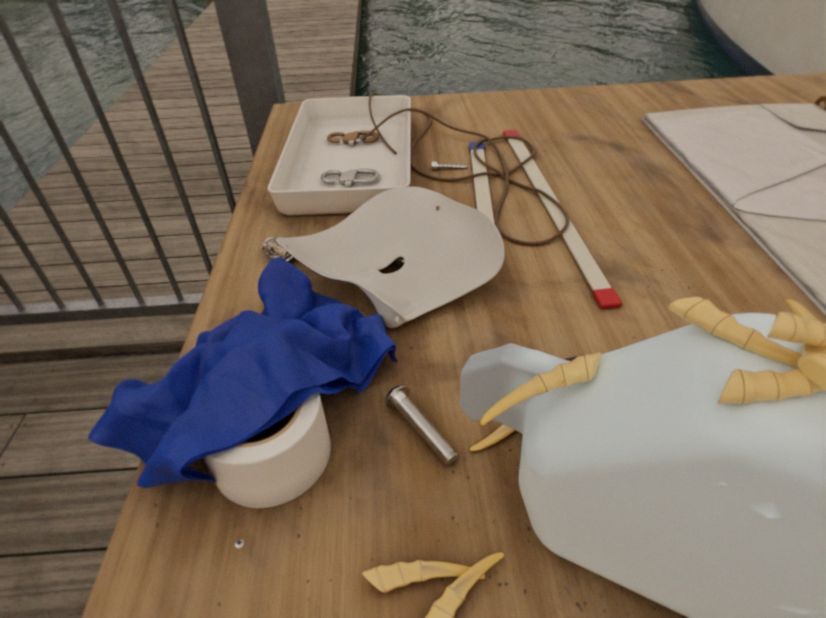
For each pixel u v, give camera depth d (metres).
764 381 0.189
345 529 0.316
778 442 0.182
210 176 2.332
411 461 0.349
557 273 0.490
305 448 0.314
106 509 1.176
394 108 0.750
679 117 0.714
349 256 0.493
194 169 2.388
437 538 0.310
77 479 1.235
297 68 3.387
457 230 0.488
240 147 2.542
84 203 2.195
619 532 0.249
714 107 0.729
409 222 0.502
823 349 0.190
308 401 0.325
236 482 0.309
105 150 2.572
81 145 2.631
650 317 0.442
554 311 0.451
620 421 0.224
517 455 0.349
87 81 1.090
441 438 0.347
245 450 0.301
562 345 0.422
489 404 0.305
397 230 0.503
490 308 0.457
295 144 0.670
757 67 4.021
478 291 0.475
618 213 0.561
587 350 0.417
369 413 0.379
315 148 0.700
